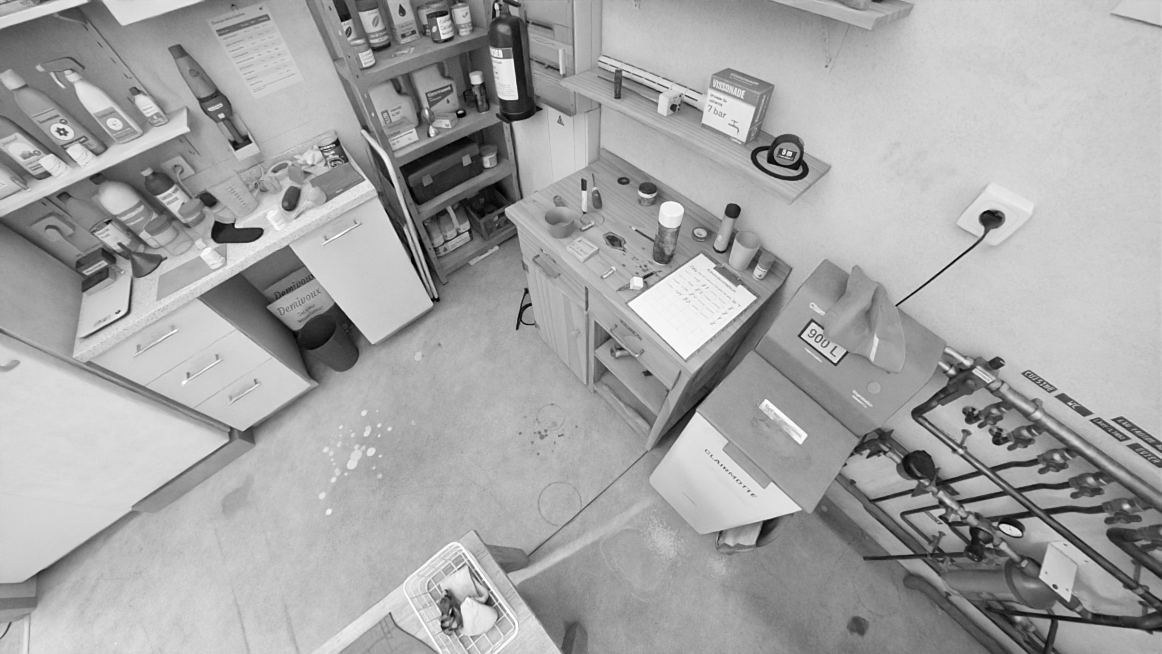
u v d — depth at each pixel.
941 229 0.656
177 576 1.249
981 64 0.482
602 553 1.359
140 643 1.103
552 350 1.903
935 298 0.732
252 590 1.240
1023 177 0.512
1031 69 0.440
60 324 0.932
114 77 0.940
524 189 2.111
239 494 1.459
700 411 0.806
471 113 1.703
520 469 1.561
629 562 1.337
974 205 0.562
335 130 1.542
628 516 1.440
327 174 1.346
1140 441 0.530
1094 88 0.399
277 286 1.687
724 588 1.265
